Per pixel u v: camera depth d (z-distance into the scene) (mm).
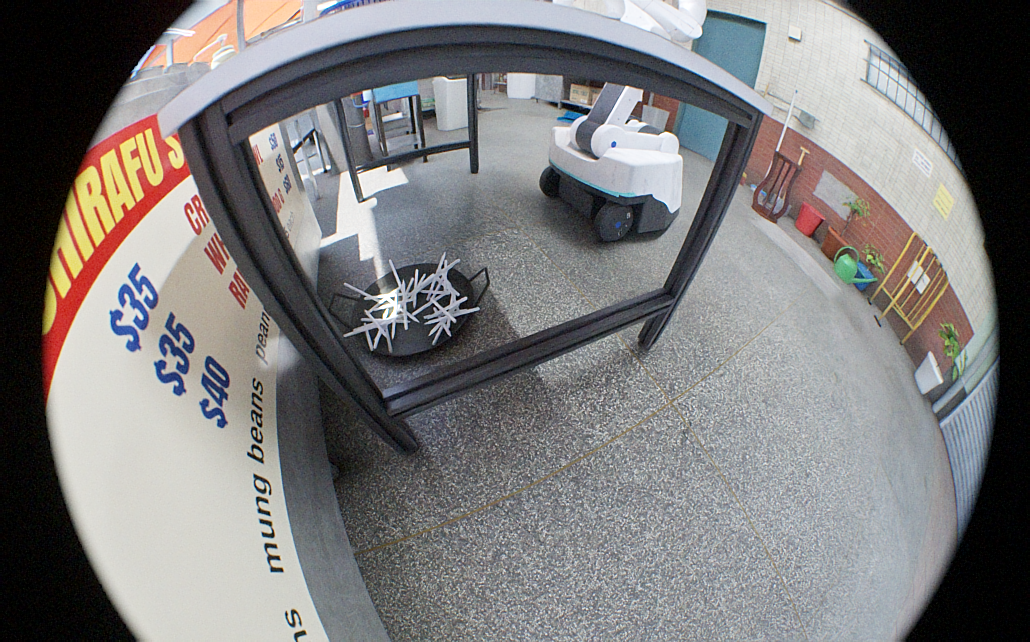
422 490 578
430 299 854
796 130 1364
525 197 1371
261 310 406
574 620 422
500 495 583
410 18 94
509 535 533
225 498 178
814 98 941
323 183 1664
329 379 331
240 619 95
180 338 175
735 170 364
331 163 1671
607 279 1004
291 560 234
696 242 519
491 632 404
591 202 1093
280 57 70
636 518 552
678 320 905
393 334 812
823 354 860
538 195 1392
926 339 712
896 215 747
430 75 144
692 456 635
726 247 1256
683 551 498
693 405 720
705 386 756
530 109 3450
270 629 121
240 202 135
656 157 918
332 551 341
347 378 347
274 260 190
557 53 165
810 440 634
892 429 599
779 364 815
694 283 1034
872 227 1077
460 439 654
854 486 502
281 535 244
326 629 201
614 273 1027
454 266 1014
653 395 737
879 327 1080
